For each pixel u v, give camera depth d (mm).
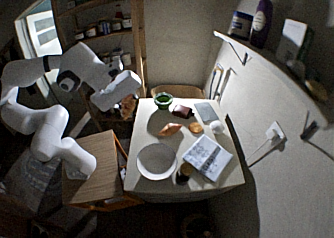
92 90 1293
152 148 549
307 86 128
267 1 192
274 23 279
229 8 576
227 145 592
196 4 763
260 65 449
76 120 1801
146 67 1213
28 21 591
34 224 353
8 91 198
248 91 576
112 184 536
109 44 1031
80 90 1071
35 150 244
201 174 493
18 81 203
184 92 1374
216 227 759
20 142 1324
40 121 312
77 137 1569
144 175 449
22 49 728
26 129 264
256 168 482
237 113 703
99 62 321
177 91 1364
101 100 421
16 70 181
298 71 157
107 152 661
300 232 110
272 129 375
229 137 627
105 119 1433
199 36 1003
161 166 514
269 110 422
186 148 584
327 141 136
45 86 1416
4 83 164
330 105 103
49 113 337
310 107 119
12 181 764
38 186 923
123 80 382
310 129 205
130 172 494
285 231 177
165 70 1298
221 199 801
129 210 995
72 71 278
